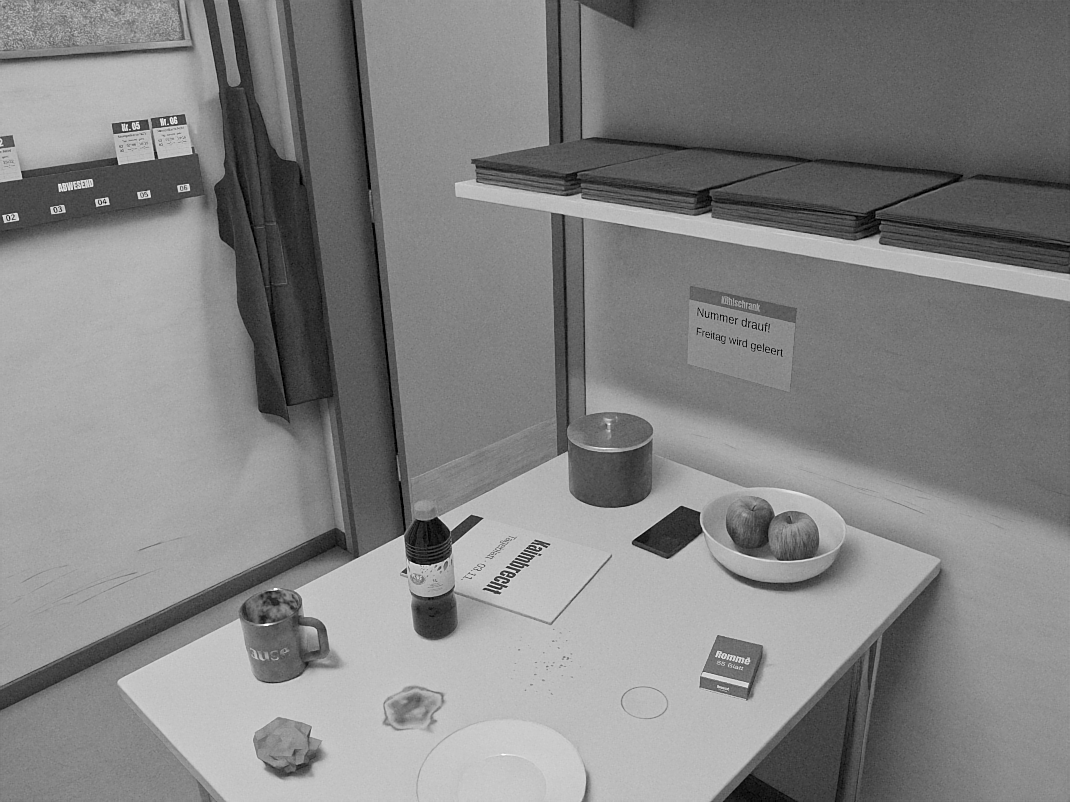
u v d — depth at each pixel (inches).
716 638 48.65
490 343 113.63
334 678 47.84
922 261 39.03
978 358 51.58
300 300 97.39
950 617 57.76
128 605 95.09
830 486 61.07
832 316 57.16
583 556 57.23
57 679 91.15
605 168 52.87
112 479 90.43
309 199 93.68
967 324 51.43
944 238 38.82
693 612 52.05
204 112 87.81
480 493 119.39
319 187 93.22
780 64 54.46
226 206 90.87
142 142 82.59
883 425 56.99
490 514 62.79
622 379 71.37
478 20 99.57
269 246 93.51
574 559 56.96
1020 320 49.36
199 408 95.36
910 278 52.93
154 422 92.14
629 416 65.74
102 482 89.76
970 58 47.10
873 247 40.52
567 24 64.36
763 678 46.80
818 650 48.66
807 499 58.14
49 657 90.24
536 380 121.26
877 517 59.28
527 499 64.52
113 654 94.95
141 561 94.92
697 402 66.84
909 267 39.51
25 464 83.98
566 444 77.62
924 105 49.43
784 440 62.53
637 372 70.05
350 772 41.87
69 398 85.39
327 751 43.11
